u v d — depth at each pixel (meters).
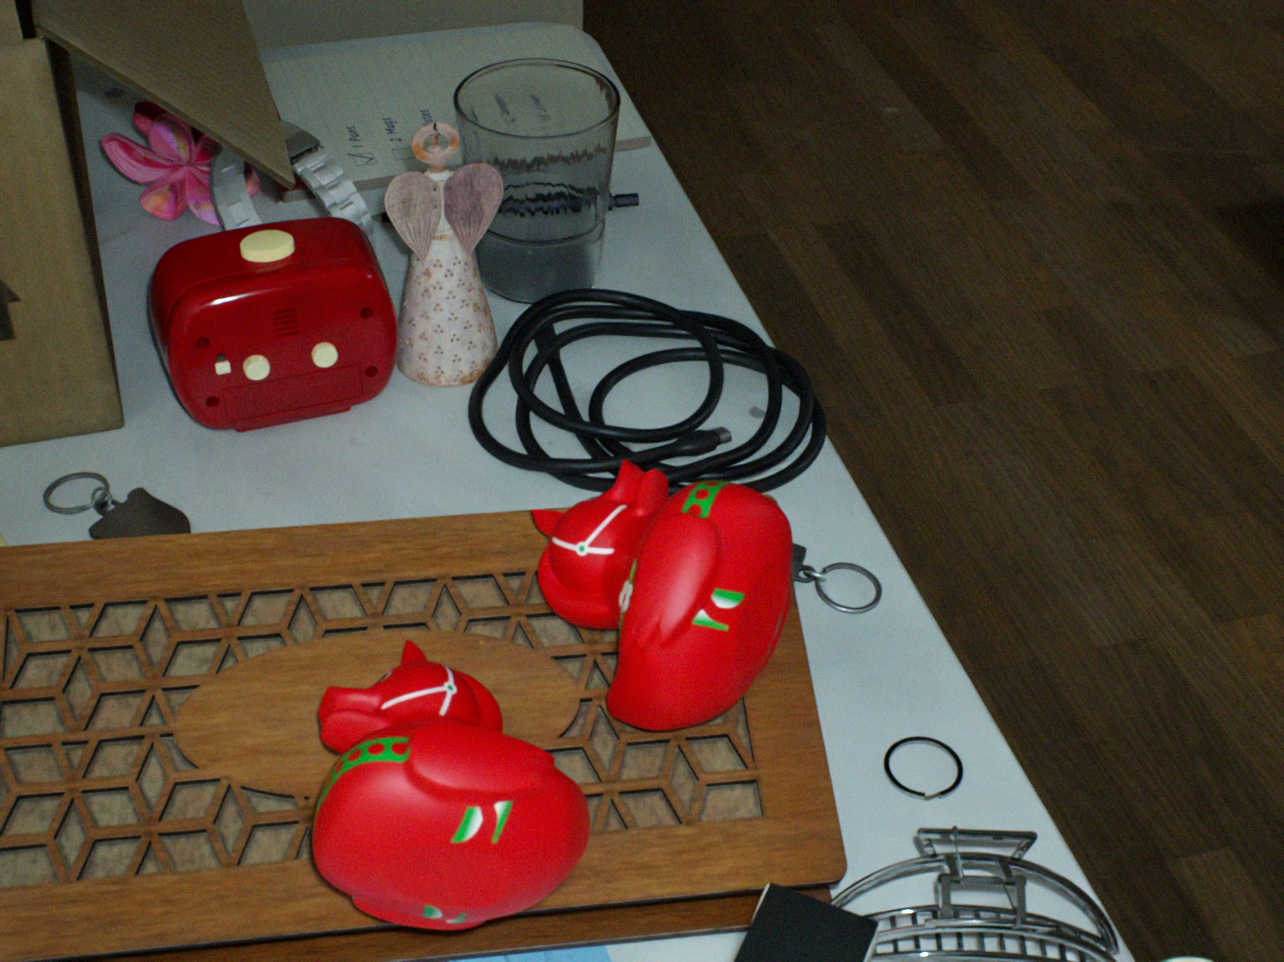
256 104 0.789
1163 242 2.333
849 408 2.044
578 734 0.608
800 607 0.731
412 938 0.596
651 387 0.842
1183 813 1.603
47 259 0.741
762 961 0.492
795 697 0.617
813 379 2.084
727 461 0.785
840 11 2.829
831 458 0.806
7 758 0.586
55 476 0.781
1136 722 1.685
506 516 0.648
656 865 0.581
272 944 0.592
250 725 0.598
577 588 0.607
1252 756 1.657
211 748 0.592
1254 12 2.864
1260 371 2.120
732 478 0.787
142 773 0.590
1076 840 1.576
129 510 0.759
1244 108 2.618
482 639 0.621
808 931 0.499
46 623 0.617
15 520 0.759
